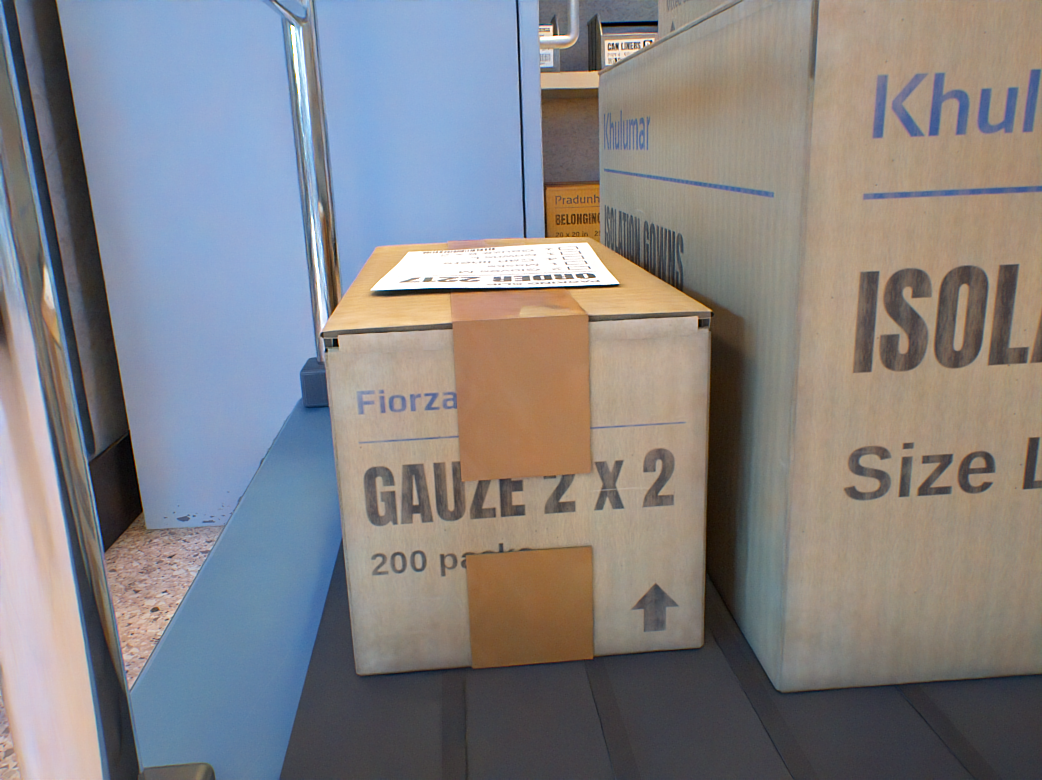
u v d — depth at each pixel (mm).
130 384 918
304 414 686
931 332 281
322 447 607
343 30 836
